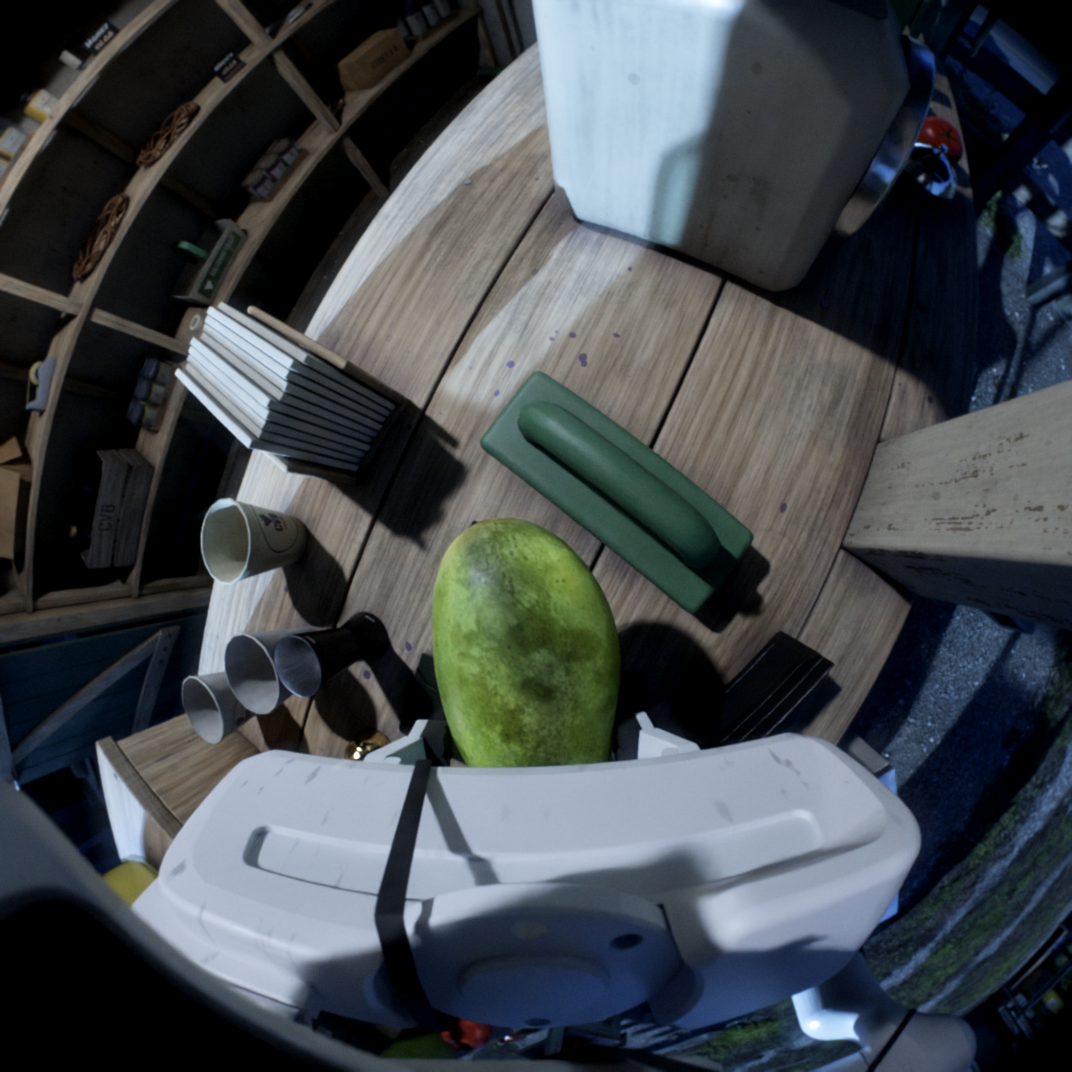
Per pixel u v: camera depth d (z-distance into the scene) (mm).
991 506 110
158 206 679
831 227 154
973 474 126
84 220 476
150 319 910
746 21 59
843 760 86
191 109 426
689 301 253
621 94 128
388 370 296
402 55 777
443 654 142
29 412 608
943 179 156
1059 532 68
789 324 239
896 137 81
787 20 51
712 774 99
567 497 232
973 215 178
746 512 252
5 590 623
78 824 1601
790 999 994
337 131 848
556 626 133
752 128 115
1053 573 72
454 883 69
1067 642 744
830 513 240
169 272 876
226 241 844
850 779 77
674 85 110
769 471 248
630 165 180
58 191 334
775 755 101
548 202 268
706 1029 1091
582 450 180
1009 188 464
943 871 875
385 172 1261
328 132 856
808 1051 929
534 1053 784
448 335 286
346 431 259
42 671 673
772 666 225
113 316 618
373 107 1086
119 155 423
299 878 63
